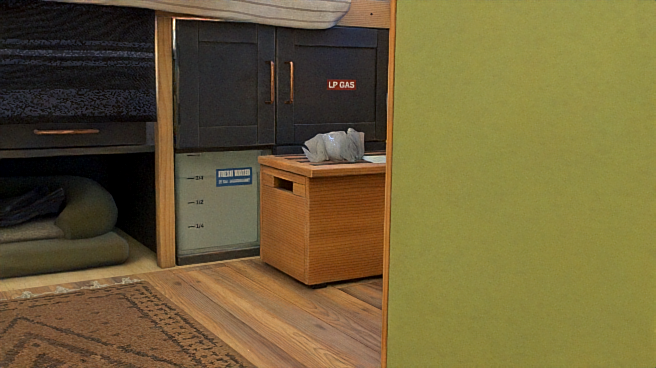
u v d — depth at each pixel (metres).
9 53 1.645
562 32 0.709
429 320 0.915
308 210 1.739
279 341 1.426
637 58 0.641
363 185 1.806
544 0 0.726
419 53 0.899
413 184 0.926
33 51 1.670
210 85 1.929
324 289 1.776
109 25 1.744
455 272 0.867
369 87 2.193
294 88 2.061
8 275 1.814
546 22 0.726
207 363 1.299
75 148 1.821
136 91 1.795
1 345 1.364
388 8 2.207
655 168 0.633
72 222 1.919
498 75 0.787
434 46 0.874
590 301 0.701
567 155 0.714
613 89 0.664
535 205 0.753
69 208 1.950
